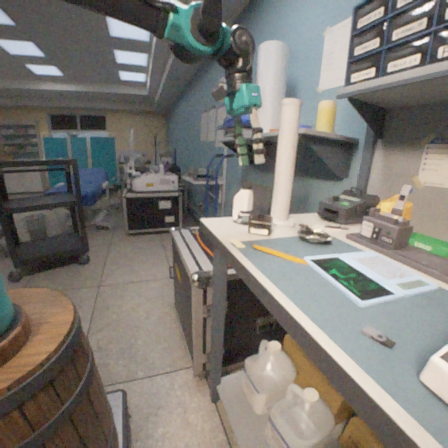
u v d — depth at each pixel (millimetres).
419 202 659
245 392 855
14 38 2639
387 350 221
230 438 819
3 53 3030
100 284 1846
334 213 752
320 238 521
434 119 587
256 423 768
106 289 1784
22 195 5587
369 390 178
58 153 4732
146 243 2785
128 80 4713
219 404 960
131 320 1466
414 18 459
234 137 542
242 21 1712
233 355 1040
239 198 635
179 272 1147
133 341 1291
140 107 6092
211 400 952
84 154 4874
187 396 989
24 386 310
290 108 560
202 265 912
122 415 742
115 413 745
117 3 301
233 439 816
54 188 2888
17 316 382
